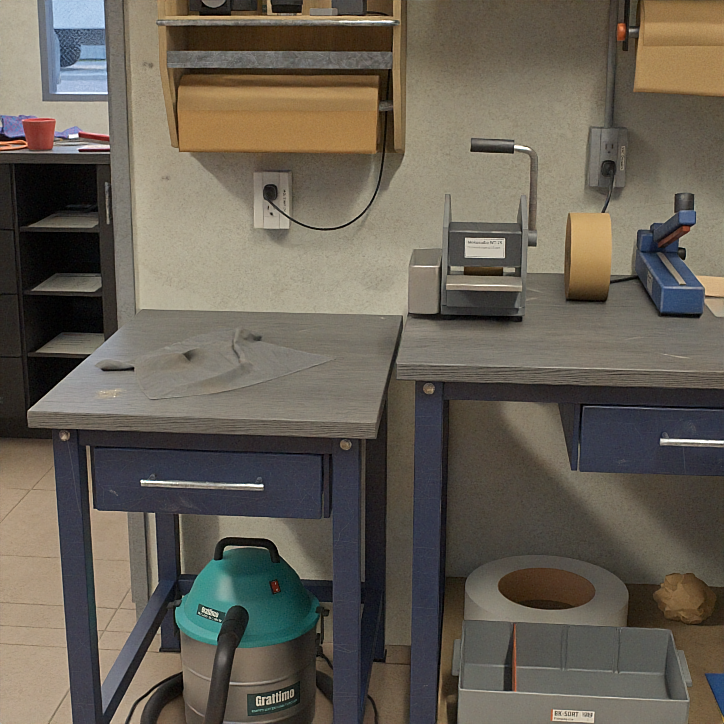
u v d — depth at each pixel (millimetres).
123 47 2667
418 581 2147
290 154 2708
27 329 4297
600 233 2383
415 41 2623
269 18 2427
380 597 2826
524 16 2590
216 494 2140
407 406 2833
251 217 2751
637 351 2090
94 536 3599
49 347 4359
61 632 3039
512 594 2750
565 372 1998
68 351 4309
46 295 4481
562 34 2593
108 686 2443
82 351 4310
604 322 2284
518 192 2686
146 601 3005
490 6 2591
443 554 2827
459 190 2696
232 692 2493
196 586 2546
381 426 2761
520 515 2877
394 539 2919
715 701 2359
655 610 2723
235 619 2420
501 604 2585
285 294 2790
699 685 2416
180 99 2529
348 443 2089
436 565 2137
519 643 2465
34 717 2668
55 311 4584
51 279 4408
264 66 2454
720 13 2306
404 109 2608
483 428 2830
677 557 2870
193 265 2791
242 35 2638
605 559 2887
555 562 2783
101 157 4046
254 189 2688
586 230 2388
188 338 2563
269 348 2485
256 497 2135
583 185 2670
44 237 4442
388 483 2885
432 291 2274
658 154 2639
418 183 2700
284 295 2791
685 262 2693
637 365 2007
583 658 2459
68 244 4711
